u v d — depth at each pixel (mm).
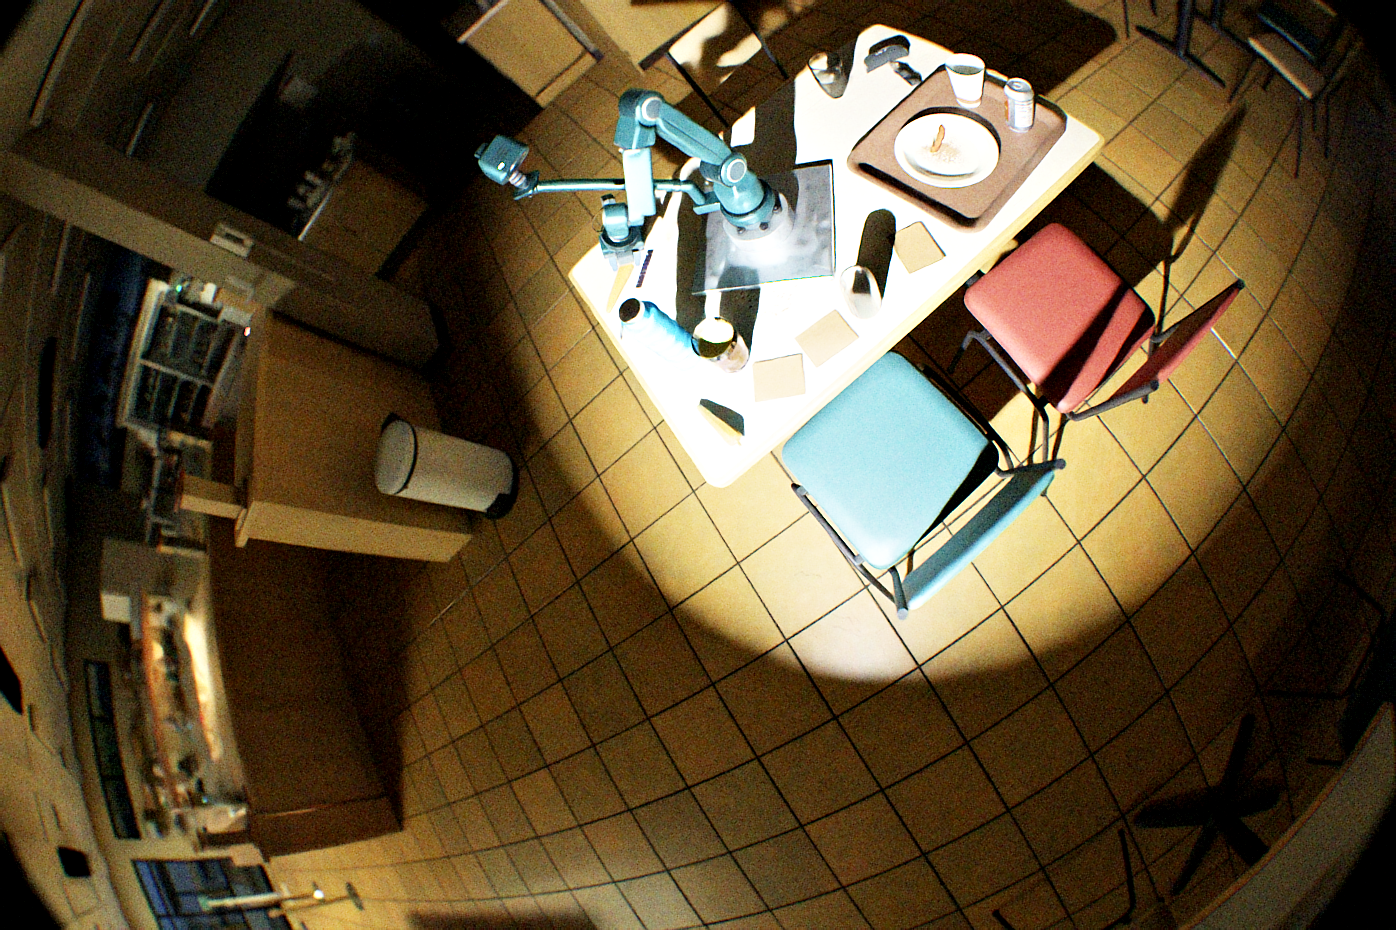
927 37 1761
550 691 1926
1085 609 1122
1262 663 705
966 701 1232
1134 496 1112
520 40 2566
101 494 4433
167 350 2808
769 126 1106
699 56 1340
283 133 3632
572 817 1735
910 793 1222
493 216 2959
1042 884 882
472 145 3515
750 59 2249
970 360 1461
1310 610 619
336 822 1910
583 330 2277
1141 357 1162
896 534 1059
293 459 1639
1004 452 1042
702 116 2286
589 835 1679
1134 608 1037
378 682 2544
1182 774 764
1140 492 1103
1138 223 1200
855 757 1340
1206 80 968
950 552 754
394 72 3905
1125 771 891
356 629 2761
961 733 1211
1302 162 673
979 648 1258
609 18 2177
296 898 2465
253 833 1392
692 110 2334
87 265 2099
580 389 2198
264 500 1402
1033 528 1262
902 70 934
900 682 1345
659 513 1874
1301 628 629
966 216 826
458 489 2001
